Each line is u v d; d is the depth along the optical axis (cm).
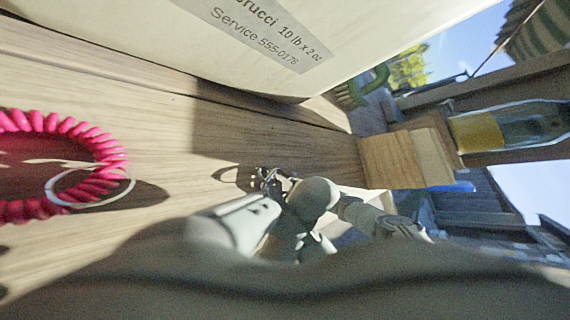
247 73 12.8
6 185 6.5
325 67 13.4
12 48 7.6
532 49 156.6
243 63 11.7
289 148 19.3
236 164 13.8
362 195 29.8
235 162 13.8
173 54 10.1
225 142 13.7
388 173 30.8
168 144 10.8
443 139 56.1
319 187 8.2
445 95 98.1
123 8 7.3
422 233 7.2
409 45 12.6
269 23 8.8
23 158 6.9
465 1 9.4
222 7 7.8
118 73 10.0
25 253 6.3
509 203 663.5
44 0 6.7
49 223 6.9
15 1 6.6
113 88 9.6
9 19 7.7
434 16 10.1
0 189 6.4
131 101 10.0
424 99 104.1
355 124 38.7
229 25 8.7
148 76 11.1
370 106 55.1
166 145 10.7
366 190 31.8
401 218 8.3
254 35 9.5
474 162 91.7
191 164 11.4
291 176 18.1
